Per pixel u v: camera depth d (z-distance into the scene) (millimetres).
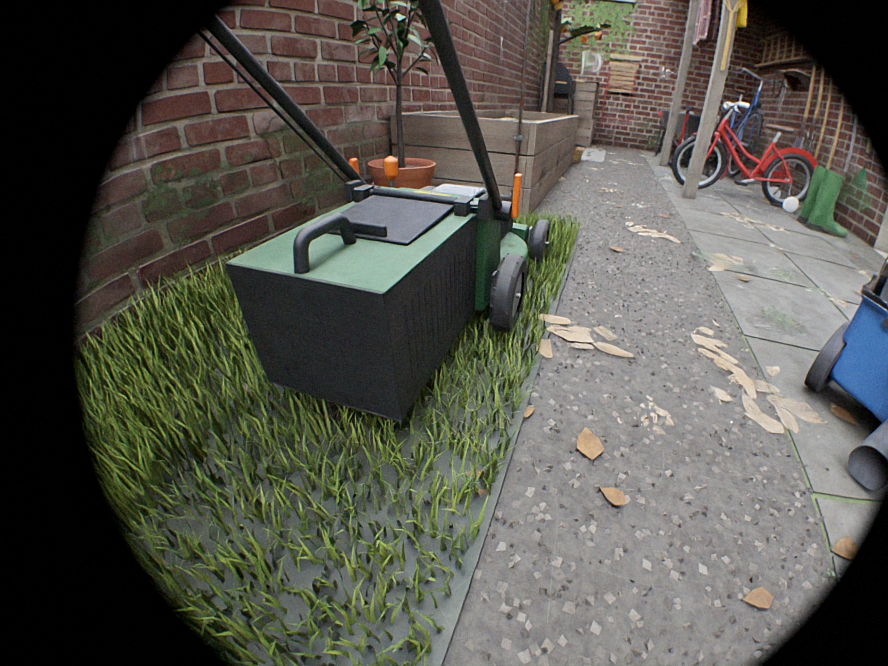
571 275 1189
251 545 401
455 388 688
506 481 544
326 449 560
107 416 496
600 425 649
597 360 810
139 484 418
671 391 736
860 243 1976
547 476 555
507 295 750
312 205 1300
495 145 1548
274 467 524
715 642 362
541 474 558
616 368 790
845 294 1240
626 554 457
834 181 1869
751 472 570
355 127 1425
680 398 719
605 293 1093
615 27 4371
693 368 801
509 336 829
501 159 1572
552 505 515
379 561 408
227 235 991
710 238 1648
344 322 472
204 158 862
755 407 698
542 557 452
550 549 461
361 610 378
